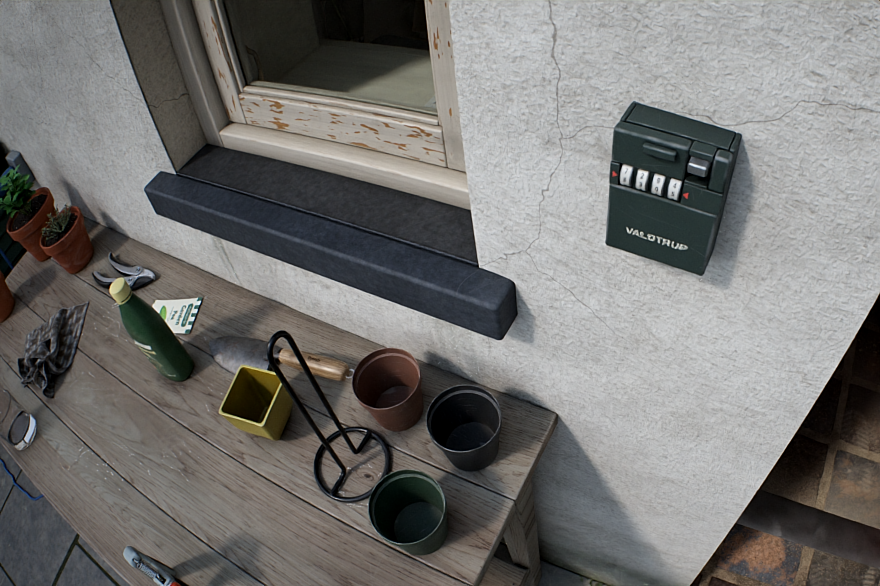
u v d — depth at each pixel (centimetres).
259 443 85.6
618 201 50.4
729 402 74.0
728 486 91.7
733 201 50.9
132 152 80.4
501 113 52.1
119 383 88.7
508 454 88.1
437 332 86.9
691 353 69.4
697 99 44.3
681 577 135.2
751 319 61.7
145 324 77.9
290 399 85.6
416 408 86.7
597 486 108.8
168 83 71.7
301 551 77.2
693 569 128.1
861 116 40.2
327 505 81.4
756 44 39.0
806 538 170.4
